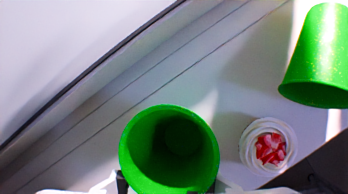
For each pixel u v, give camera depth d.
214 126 0.263
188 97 0.270
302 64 0.189
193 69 0.270
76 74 0.226
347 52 0.173
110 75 0.265
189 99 0.270
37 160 0.315
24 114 0.227
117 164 0.287
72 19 0.147
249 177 0.253
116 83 0.290
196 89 0.269
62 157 0.306
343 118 0.231
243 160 0.221
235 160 0.257
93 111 0.298
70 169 0.302
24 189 0.321
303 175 0.847
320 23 0.192
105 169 0.290
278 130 0.207
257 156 0.209
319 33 0.188
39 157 0.314
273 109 0.250
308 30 0.201
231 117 0.259
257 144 0.206
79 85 0.236
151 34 0.230
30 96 0.202
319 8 0.200
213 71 0.265
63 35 0.156
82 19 0.154
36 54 0.154
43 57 0.163
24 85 0.179
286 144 0.209
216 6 0.266
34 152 0.317
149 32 0.221
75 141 0.301
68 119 0.304
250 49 0.257
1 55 0.130
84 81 0.234
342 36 0.178
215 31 0.266
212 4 0.249
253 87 0.255
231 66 0.261
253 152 0.211
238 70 0.259
